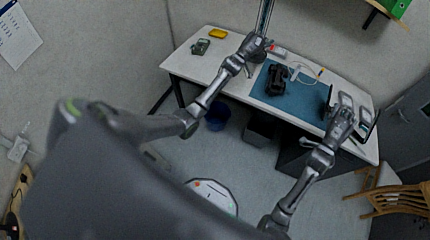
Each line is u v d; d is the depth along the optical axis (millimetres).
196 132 1665
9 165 384
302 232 1207
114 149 124
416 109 599
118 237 89
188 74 849
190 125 579
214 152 1570
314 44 899
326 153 457
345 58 844
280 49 985
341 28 707
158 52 1366
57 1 383
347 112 481
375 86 841
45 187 95
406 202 670
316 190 1408
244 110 1830
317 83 883
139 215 100
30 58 395
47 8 355
